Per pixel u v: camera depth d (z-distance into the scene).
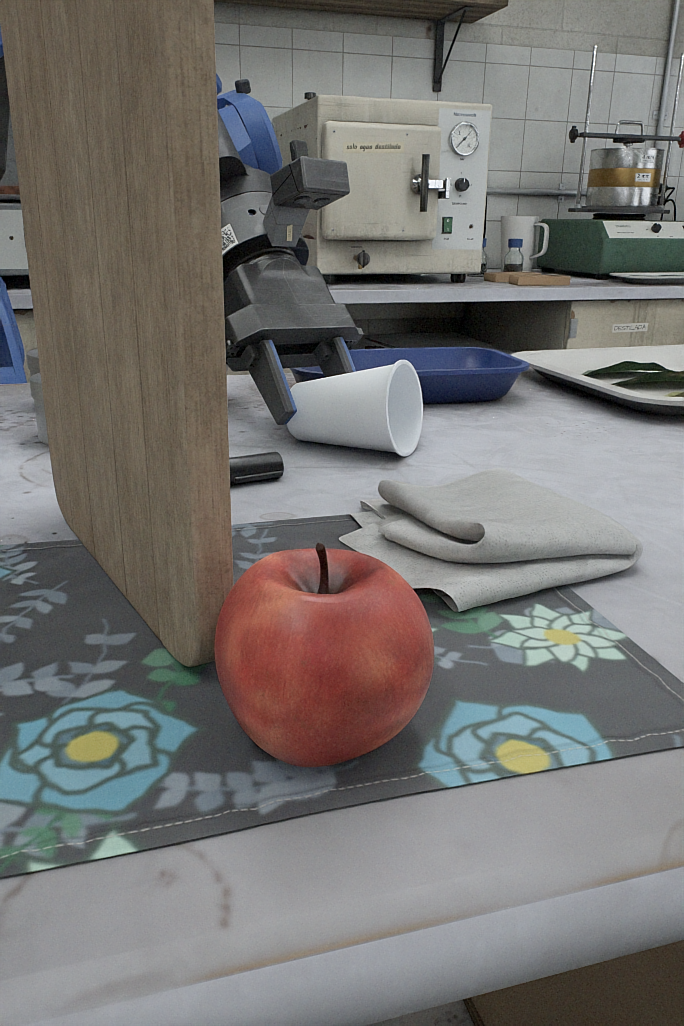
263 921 0.204
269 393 0.606
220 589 0.287
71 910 0.206
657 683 0.309
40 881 0.215
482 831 0.235
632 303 2.100
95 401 0.351
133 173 0.262
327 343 0.650
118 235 0.286
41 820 0.235
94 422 0.359
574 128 2.299
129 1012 0.186
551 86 2.514
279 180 0.584
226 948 0.198
